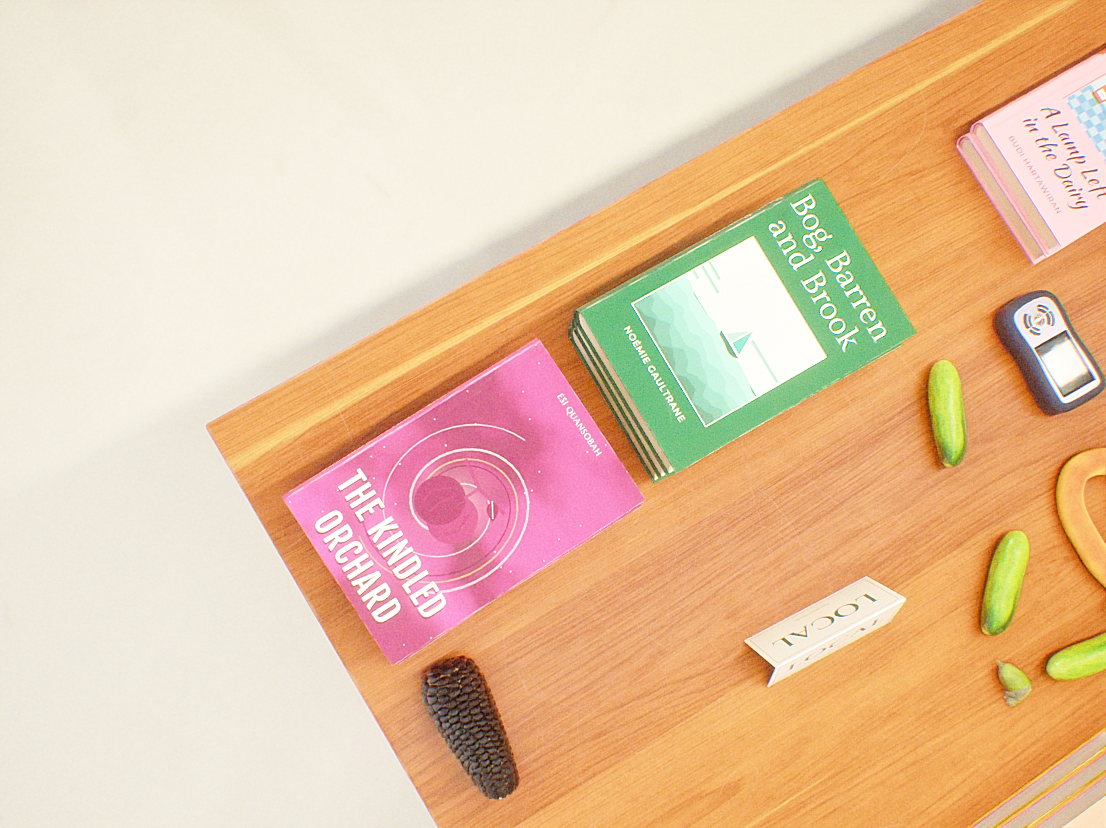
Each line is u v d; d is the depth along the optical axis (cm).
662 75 200.1
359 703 182.5
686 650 112.3
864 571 115.0
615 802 109.9
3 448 181.8
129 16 192.1
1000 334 118.4
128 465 183.4
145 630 180.6
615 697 111.1
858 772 112.5
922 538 116.0
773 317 105.0
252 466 110.3
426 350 113.3
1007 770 114.0
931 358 118.4
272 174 191.2
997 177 118.6
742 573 113.8
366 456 99.6
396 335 113.2
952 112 121.9
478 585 99.2
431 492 99.8
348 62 194.8
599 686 111.1
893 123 121.1
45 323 184.7
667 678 111.8
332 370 112.2
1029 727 114.8
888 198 120.0
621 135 198.0
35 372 183.7
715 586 113.4
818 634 108.5
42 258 185.9
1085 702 115.6
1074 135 117.0
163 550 182.3
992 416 118.3
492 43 197.7
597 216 116.7
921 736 113.6
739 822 110.8
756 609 113.5
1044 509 117.6
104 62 190.7
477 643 110.4
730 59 201.7
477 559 99.5
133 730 178.6
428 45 196.6
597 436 101.8
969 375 118.6
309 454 111.0
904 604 115.0
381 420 112.1
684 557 113.4
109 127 189.5
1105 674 116.2
